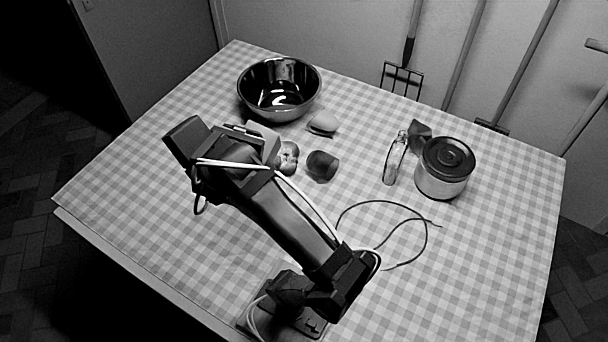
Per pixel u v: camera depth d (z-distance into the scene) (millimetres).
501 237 1016
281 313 856
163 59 1954
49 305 1573
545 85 1437
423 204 1088
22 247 1753
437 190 1055
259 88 1370
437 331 861
